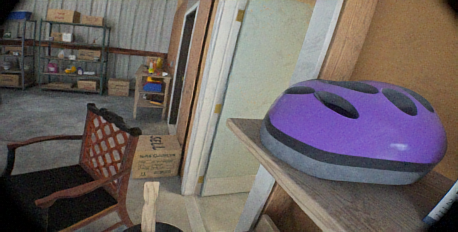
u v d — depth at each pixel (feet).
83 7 13.547
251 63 4.542
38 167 5.637
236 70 4.498
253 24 4.194
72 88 13.840
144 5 14.778
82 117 10.024
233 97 4.751
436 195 0.618
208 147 5.285
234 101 4.803
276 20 4.309
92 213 3.078
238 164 5.663
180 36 9.754
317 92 0.753
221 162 5.442
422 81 1.176
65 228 2.666
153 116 11.830
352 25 1.470
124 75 16.457
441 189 0.662
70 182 3.528
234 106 4.859
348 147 0.601
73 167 4.087
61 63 14.612
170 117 10.835
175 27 12.824
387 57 1.395
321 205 0.529
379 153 0.555
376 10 1.471
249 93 4.841
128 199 5.196
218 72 4.541
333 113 0.651
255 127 1.089
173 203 5.359
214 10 4.778
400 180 0.565
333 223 0.469
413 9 1.210
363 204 0.549
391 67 1.367
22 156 5.942
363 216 0.496
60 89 13.315
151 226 1.392
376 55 1.475
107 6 14.109
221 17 4.082
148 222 1.379
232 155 5.461
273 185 2.000
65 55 14.482
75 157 6.596
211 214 5.173
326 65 1.551
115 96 14.712
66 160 6.322
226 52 4.375
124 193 3.528
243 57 4.426
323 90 0.732
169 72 12.969
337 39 1.480
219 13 4.071
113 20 14.565
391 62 1.368
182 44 9.524
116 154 7.284
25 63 12.656
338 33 1.463
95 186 2.752
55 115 9.659
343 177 0.615
